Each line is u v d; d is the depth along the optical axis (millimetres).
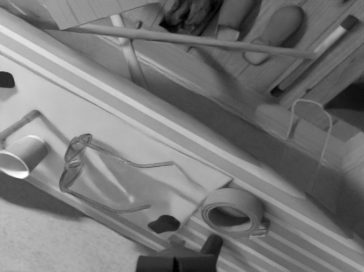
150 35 935
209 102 1326
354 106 1221
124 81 544
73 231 815
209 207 572
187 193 619
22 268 725
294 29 1218
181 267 217
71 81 554
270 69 1383
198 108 1279
